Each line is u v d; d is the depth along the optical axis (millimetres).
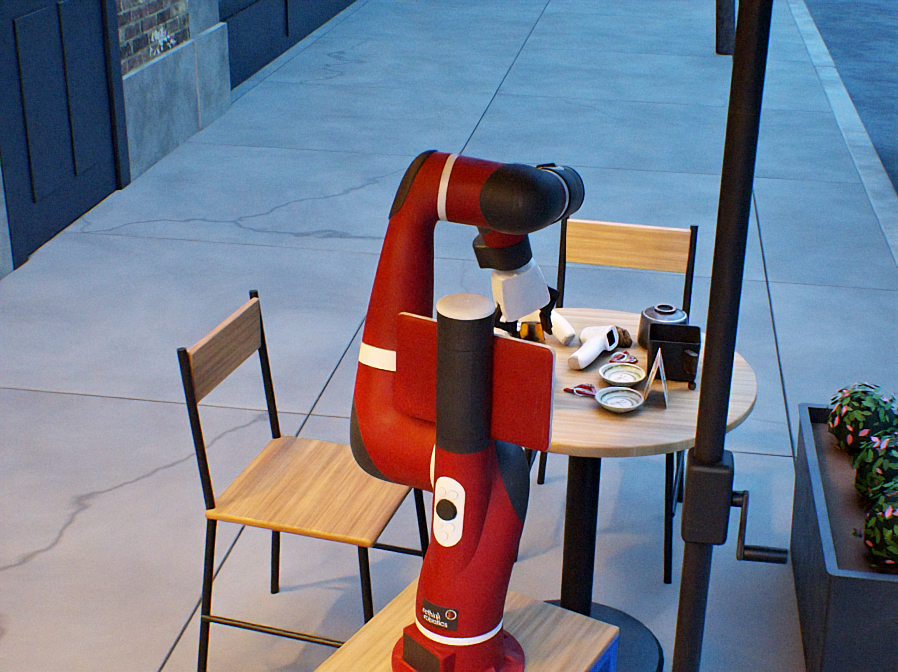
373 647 2132
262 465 3005
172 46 7002
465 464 1915
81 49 5856
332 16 10704
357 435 2077
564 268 3594
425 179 2019
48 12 5516
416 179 2026
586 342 2883
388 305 2047
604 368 2802
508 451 2001
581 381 2788
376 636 2159
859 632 2776
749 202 1589
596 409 2669
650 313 2932
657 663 3086
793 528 3504
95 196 6148
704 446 1716
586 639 2163
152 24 6706
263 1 8798
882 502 2768
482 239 2510
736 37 1521
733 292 1629
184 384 2721
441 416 1903
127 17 6388
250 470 2983
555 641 2157
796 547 3410
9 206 5290
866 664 2809
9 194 5283
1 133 5179
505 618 2212
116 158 6338
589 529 2965
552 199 2013
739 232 1598
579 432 2576
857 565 2833
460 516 1942
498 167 2012
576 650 2136
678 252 3512
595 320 3093
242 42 8428
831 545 2821
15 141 5339
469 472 1920
